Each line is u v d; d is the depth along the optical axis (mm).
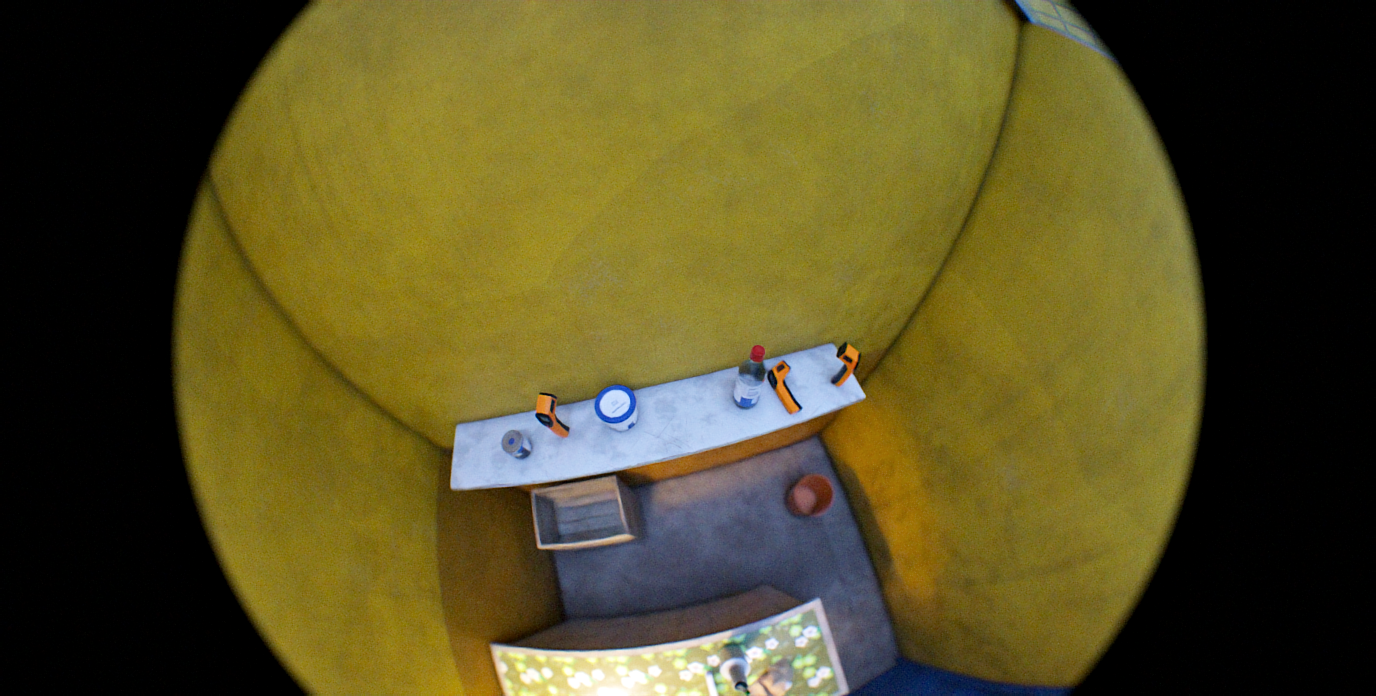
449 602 558
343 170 184
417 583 474
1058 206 277
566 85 271
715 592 1417
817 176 478
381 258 339
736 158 427
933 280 860
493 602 787
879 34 231
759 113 366
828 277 718
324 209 200
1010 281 528
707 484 1882
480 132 277
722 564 1535
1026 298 480
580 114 313
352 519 352
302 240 197
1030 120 234
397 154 231
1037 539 353
